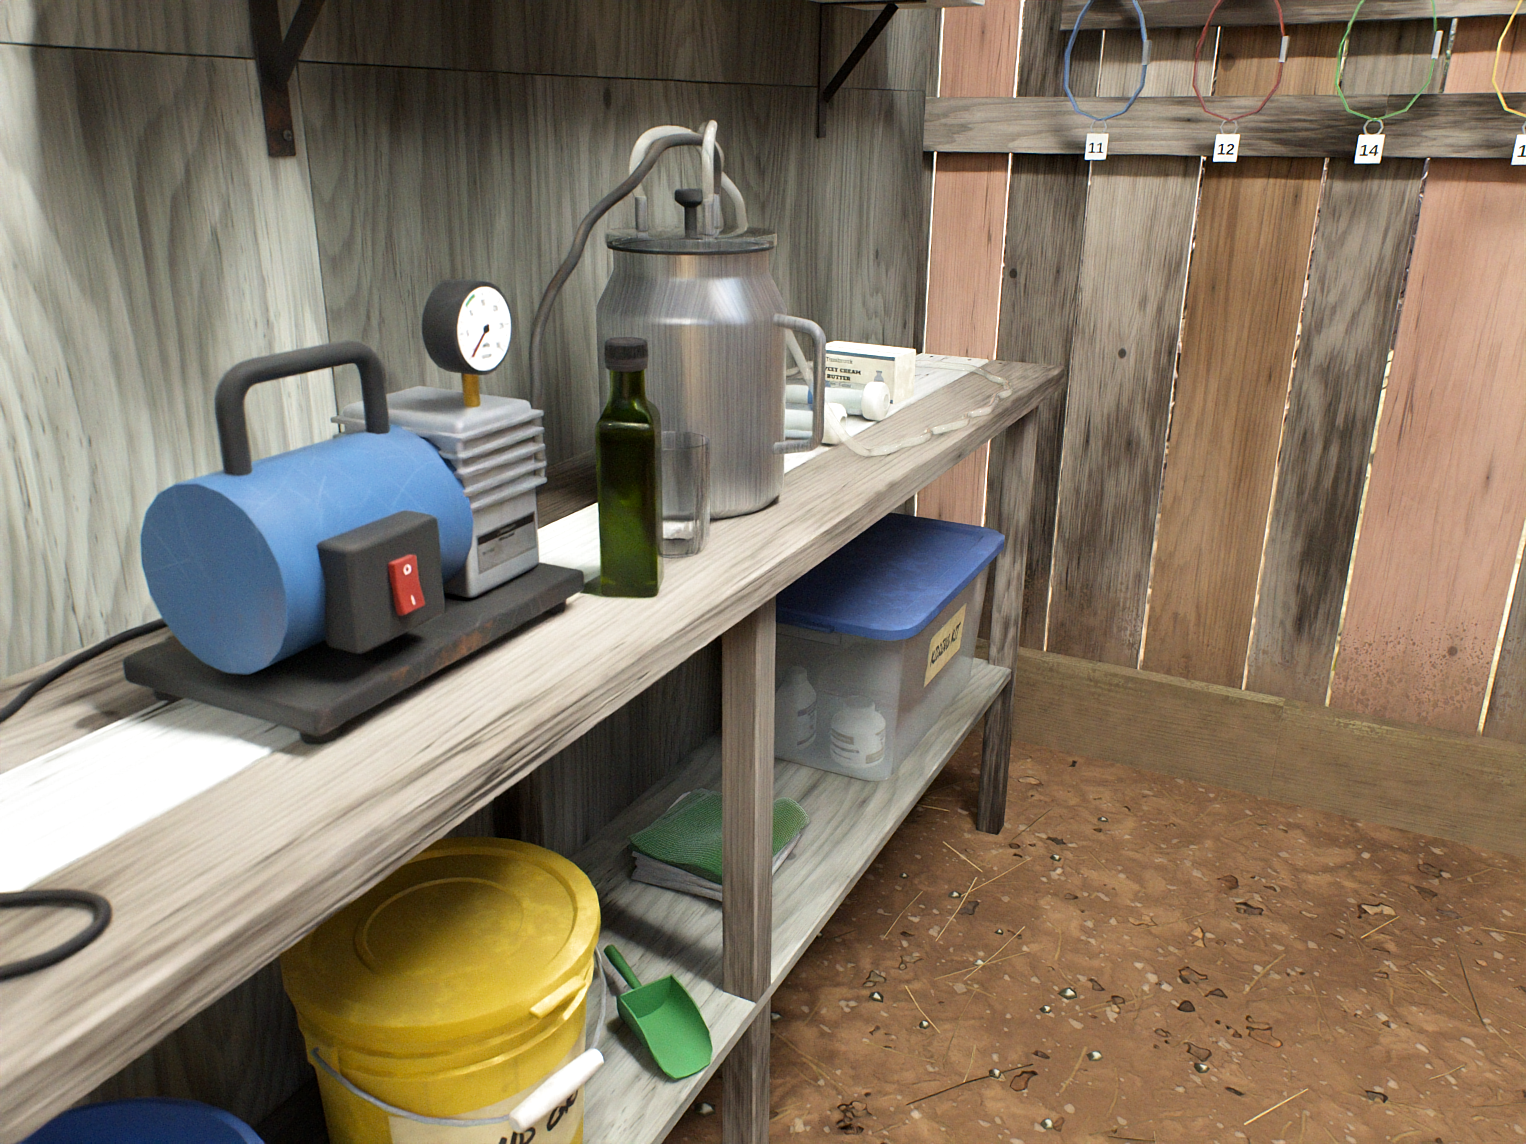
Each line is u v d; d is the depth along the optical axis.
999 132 2.178
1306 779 2.272
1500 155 1.867
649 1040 1.236
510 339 0.914
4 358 0.829
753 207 1.711
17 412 0.842
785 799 1.548
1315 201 2.026
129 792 0.719
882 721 1.756
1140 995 1.796
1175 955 1.882
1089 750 2.448
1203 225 2.110
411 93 1.112
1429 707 2.177
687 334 1.127
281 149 0.991
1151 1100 1.608
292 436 1.052
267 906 0.621
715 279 1.133
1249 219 2.076
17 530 0.855
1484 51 1.872
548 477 1.335
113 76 0.865
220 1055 1.095
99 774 0.738
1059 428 2.323
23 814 0.697
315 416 1.071
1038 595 2.441
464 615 0.889
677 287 1.128
